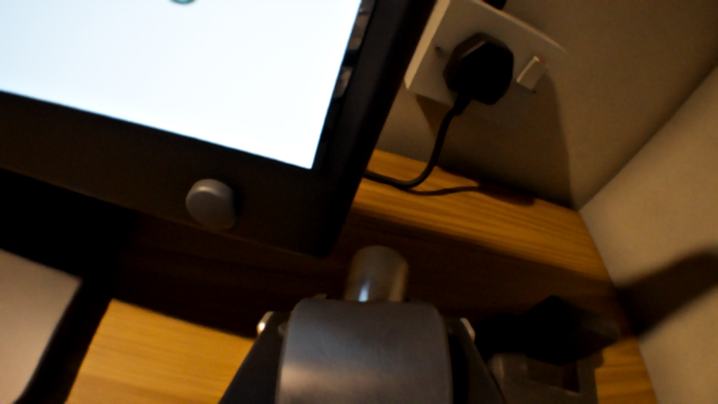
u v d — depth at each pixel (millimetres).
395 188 318
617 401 243
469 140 364
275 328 91
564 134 354
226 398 61
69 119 64
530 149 372
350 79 59
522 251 327
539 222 373
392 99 64
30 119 63
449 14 217
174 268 195
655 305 310
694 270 274
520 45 233
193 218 86
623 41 263
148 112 63
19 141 68
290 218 85
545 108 329
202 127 65
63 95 58
